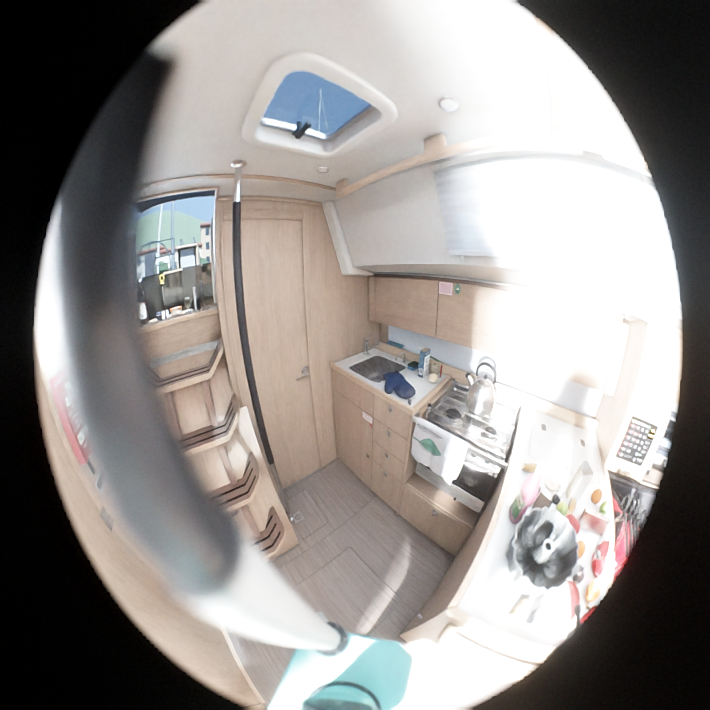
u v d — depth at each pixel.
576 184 0.272
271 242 1.117
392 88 0.316
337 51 0.202
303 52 0.191
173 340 0.924
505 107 0.255
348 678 0.114
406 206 0.910
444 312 1.253
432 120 0.421
